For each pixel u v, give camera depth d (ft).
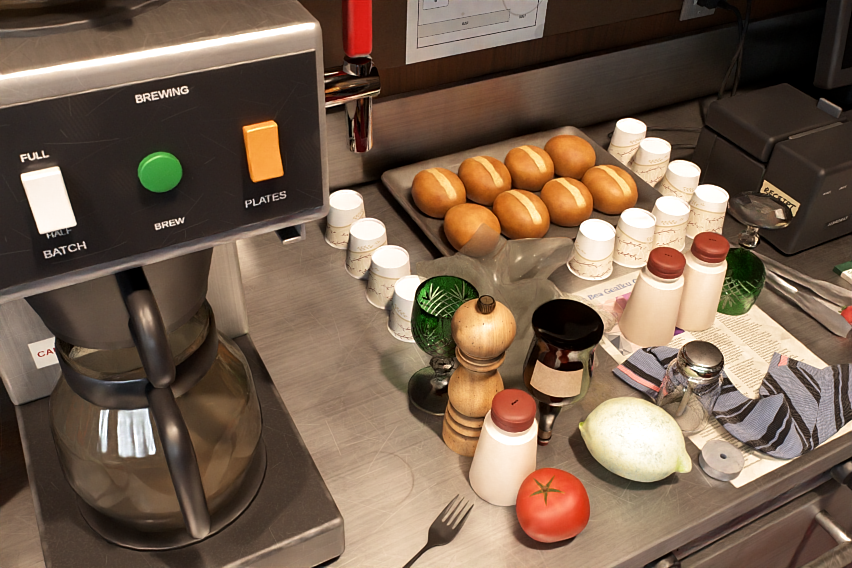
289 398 2.719
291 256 3.290
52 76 1.102
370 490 2.456
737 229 3.548
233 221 1.378
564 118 4.069
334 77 1.534
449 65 3.592
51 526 2.085
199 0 1.284
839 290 3.161
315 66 1.274
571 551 2.325
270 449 2.296
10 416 2.617
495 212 3.408
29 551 2.261
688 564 2.755
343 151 3.544
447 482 2.488
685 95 4.403
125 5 1.226
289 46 1.239
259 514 2.135
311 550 2.140
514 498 2.412
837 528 3.032
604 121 4.223
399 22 3.341
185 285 1.659
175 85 1.184
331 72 1.539
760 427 2.645
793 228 3.315
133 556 2.031
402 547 2.314
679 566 2.543
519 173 3.625
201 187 1.308
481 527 2.373
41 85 1.101
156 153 1.231
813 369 2.897
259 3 1.284
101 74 1.130
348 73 1.545
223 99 1.233
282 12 1.261
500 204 3.389
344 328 2.984
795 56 4.655
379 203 3.595
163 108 1.196
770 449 2.595
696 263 2.901
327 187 1.443
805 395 2.771
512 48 3.703
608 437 2.417
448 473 2.514
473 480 2.453
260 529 2.102
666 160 3.688
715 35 4.228
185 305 1.712
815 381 2.823
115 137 1.188
